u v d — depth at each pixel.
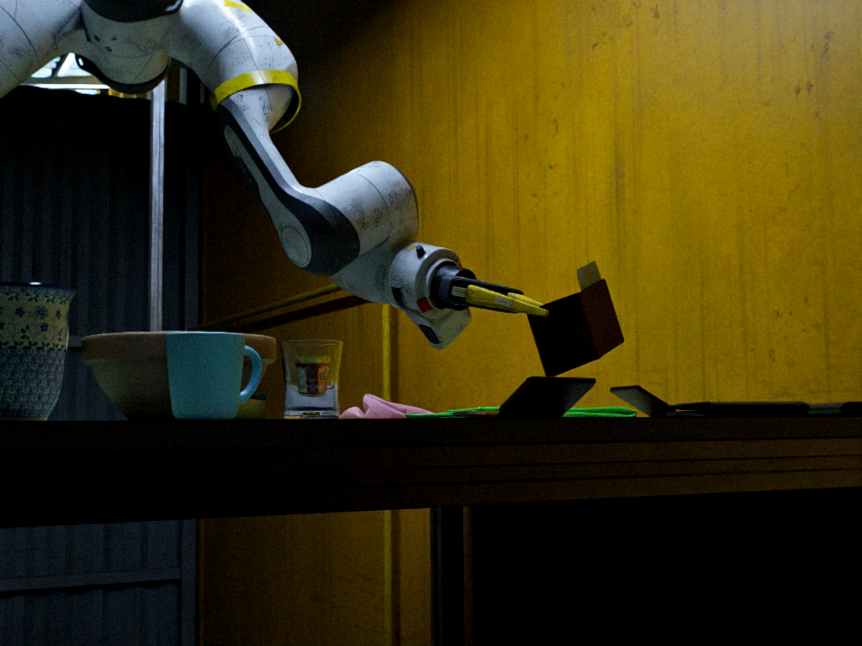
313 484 0.838
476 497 0.886
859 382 1.404
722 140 1.640
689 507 1.678
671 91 1.747
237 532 3.593
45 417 1.008
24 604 3.760
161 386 1.583
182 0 1.395
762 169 1.566
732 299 1.611
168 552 3.991
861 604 1.390
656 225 1.769
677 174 1.728
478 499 0.887
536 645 2.033
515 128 2.157
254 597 3.425
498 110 2.217
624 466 0.965
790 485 1.033
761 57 1.575
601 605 1.864
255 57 1.399
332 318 2.944
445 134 2.413
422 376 2.472
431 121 2.474
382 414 1.781
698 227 1.681
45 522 0.741
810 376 1.476
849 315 1.421
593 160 1.926
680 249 1.716
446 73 2.418
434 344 1.423
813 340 1.473
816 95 1.482
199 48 1.418
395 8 2.660
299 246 1.320
